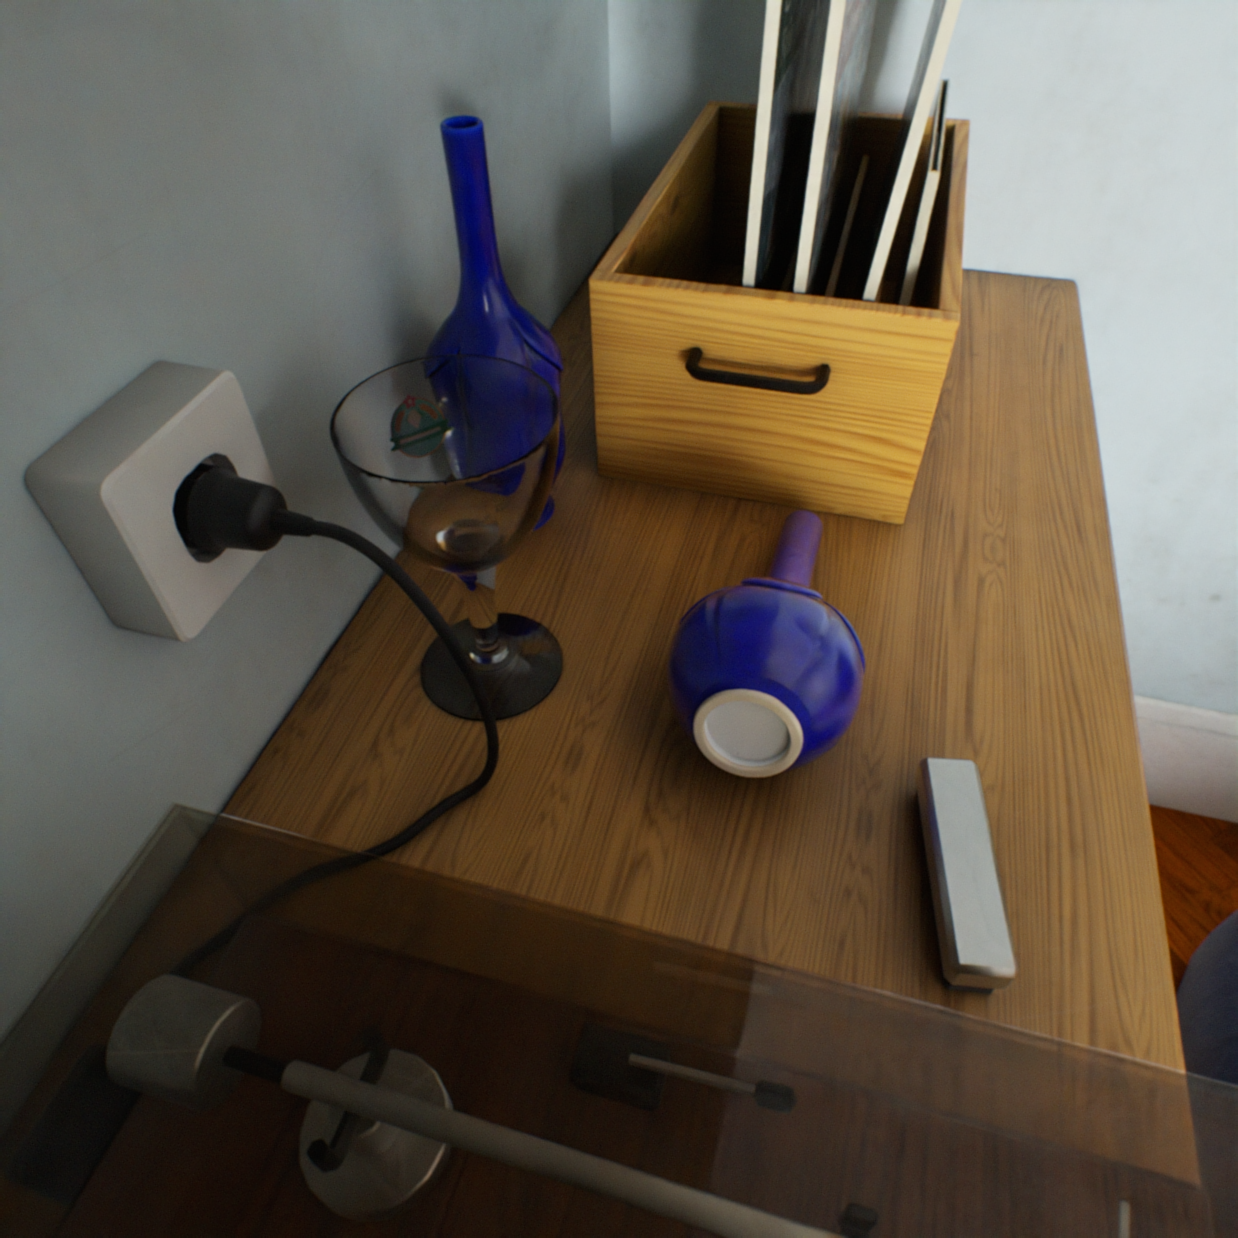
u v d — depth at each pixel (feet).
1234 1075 3.088
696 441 1.997
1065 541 1.957
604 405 1.998
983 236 2.796
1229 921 3.593
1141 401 3.024
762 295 1.729
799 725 1.338
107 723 1.246
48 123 0.988
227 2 1.206
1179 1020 3.516
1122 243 2.701
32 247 0.998
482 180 1.515
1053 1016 1.265
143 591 1.138
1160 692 3.903
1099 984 1.294
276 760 1.590
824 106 1.512
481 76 1.952
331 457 1.666
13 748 1.102
